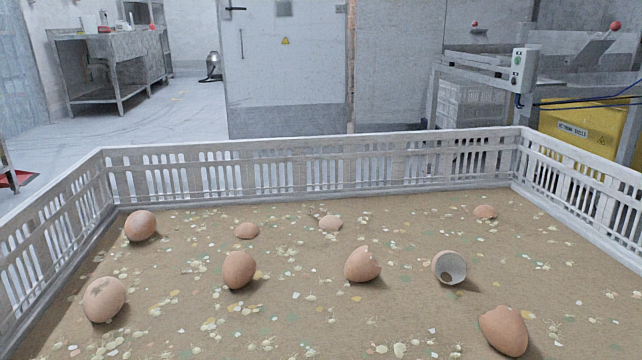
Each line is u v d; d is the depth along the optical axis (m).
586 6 2.496
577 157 0.638
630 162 1.971
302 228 0.658
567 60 1.680
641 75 1.707
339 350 0.414
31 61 4.026
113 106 5.162
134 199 2.423
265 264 0.562
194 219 0.692
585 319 0.451
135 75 5.638
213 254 0.588
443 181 0.800
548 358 0.399
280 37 3.059
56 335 0.439
